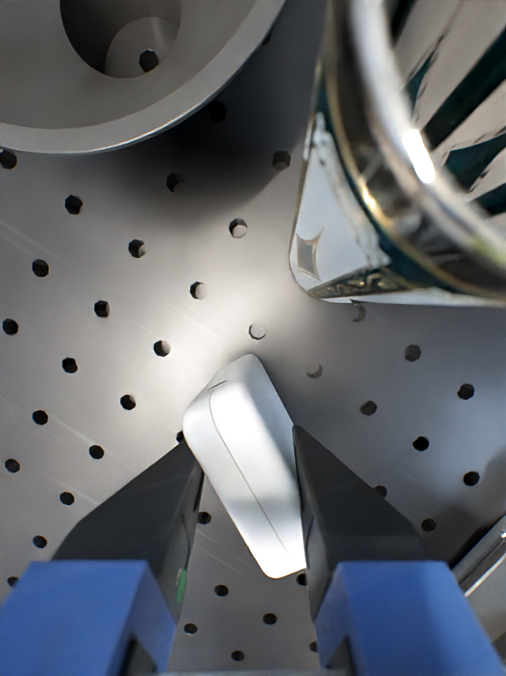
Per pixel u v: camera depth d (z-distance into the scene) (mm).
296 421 170
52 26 109
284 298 158
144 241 155
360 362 163
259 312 160
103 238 155
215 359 165
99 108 88
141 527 59
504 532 171
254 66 139
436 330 159
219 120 154
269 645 199
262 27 72
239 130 144
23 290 161
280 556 88
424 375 163
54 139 78
